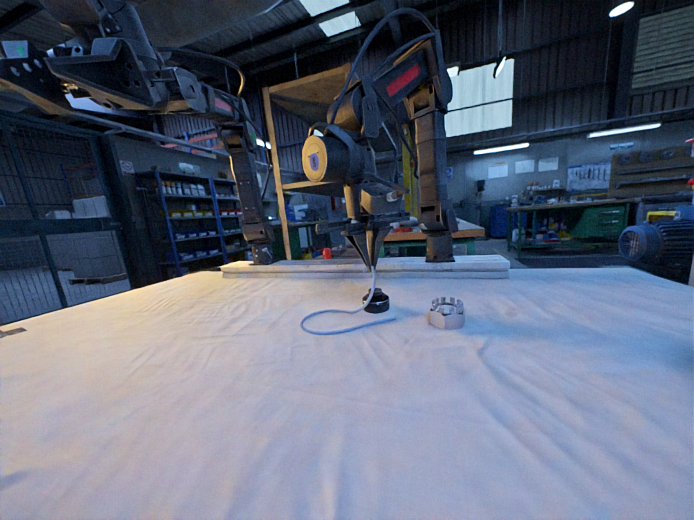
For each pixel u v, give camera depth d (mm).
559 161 6082
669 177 3776
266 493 154
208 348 343
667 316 324
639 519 127
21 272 8043
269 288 624
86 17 266
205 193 4783
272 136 1416
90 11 263
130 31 313
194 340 371
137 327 442
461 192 6878
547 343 286
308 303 489
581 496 139
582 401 202
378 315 403
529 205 4096
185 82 398
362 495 148
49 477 177
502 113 6454
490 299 430
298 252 3950
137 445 197
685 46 5254
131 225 3594
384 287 551
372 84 345
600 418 186
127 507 153
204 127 9291
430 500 143
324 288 583
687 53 5284
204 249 4359
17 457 196
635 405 194
